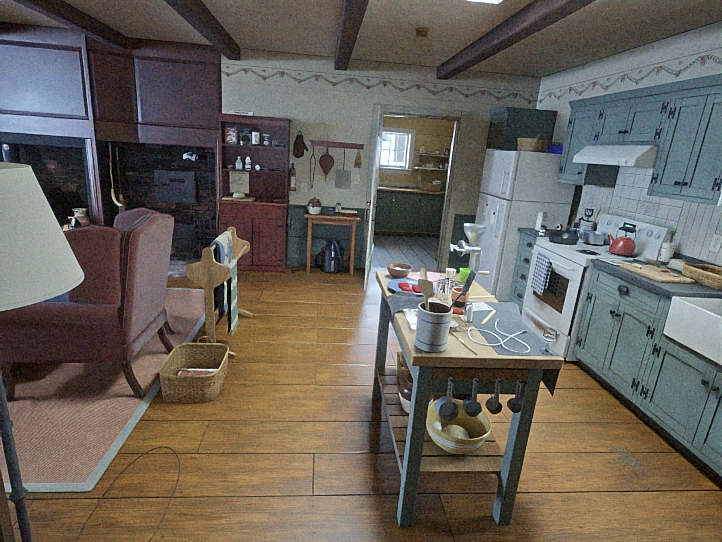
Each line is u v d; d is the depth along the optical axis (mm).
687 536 1870
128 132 4932
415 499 1771
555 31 3367
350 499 1934
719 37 2869
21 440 2136
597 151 3449
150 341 3251
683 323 2346
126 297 2364
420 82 5105
